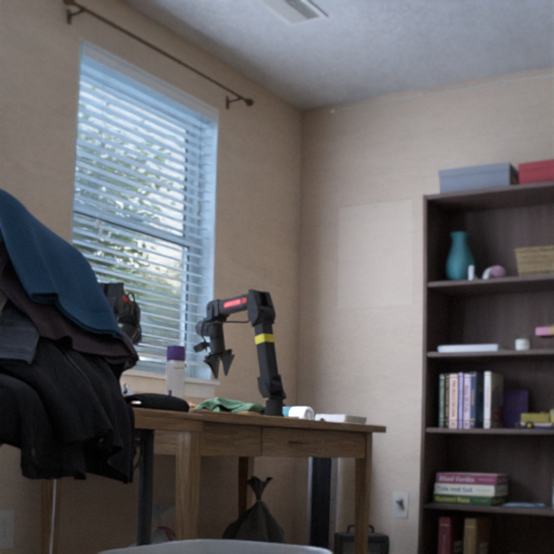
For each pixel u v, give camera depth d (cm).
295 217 471.5
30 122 319.8
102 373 207.6
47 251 213.3
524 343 384.3
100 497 351.3
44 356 192.1
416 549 430.0
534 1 337.1
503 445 404.6
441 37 378.0
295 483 471.1
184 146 403.3
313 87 444.7
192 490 279.2
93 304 217.7
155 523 378.6
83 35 341.2
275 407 315.6
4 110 309.7
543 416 372.9
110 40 353.9
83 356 208.7
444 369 417.3
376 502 443.7
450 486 394.2
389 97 447.7
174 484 388.9
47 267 204.0
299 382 472.5
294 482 470.8
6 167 311.1
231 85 423.6
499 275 391.3
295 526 469.9
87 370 198.4
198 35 390.2
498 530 404.0
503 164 385.0
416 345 434.9
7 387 182.1
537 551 392.8
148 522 236.3
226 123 420.1
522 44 377.5
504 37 372.4
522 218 403.0
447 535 392.1
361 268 454.0
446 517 392.8
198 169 407.8
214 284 412.3
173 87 385.6
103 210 364.8
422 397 398.7
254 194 439.5
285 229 463.2
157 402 229.5
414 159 438.7
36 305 201.1
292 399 468.7
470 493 388.6
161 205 390.5
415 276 436.5
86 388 189.9
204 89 405.8
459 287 398.2
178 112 395.4
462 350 393.8
